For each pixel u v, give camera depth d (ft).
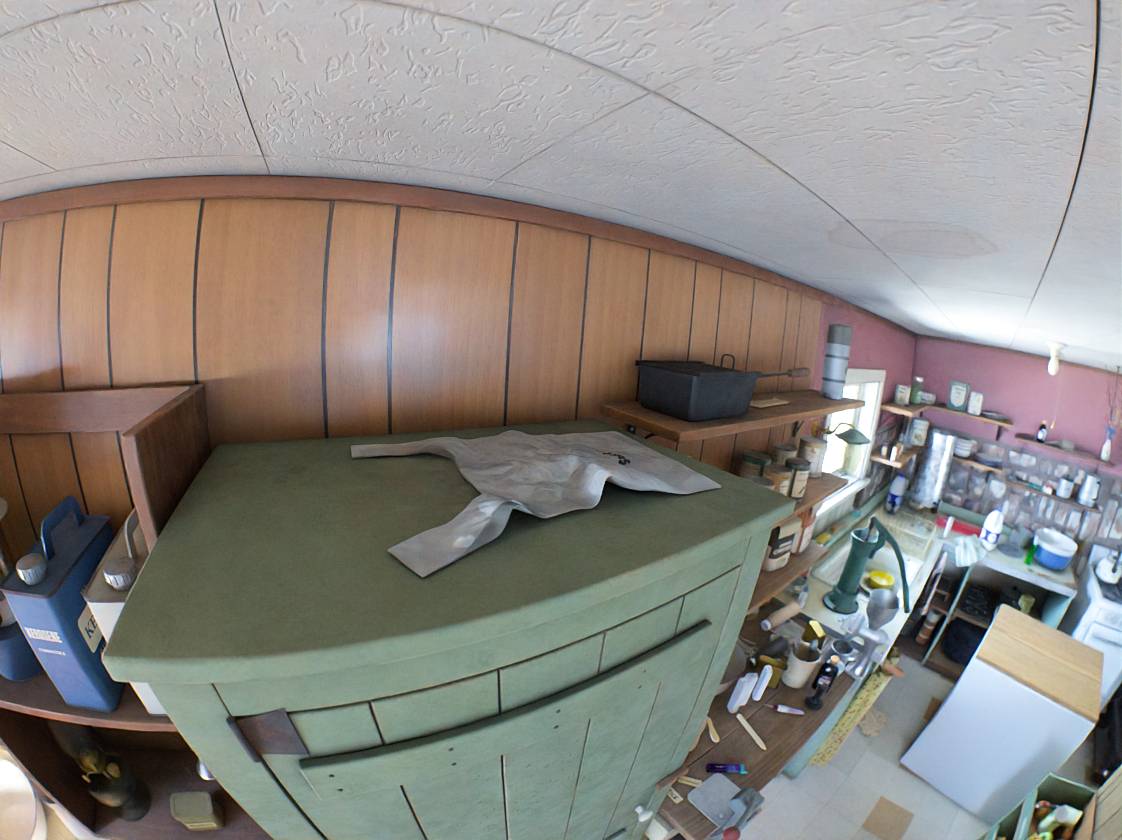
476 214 2.030
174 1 0.301
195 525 0.888
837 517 6.197
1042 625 3.081
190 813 0.850
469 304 2.141
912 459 7.851
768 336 3.720
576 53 0.753
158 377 1.324
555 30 0.666
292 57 0.644
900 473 7.375
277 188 1.459
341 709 0.707
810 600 4.695
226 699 0.546
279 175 1.452
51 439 0.960
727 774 2.372
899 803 2.856
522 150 1.397
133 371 1.239
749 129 1.014
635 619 1.189
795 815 3.323
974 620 4.896
